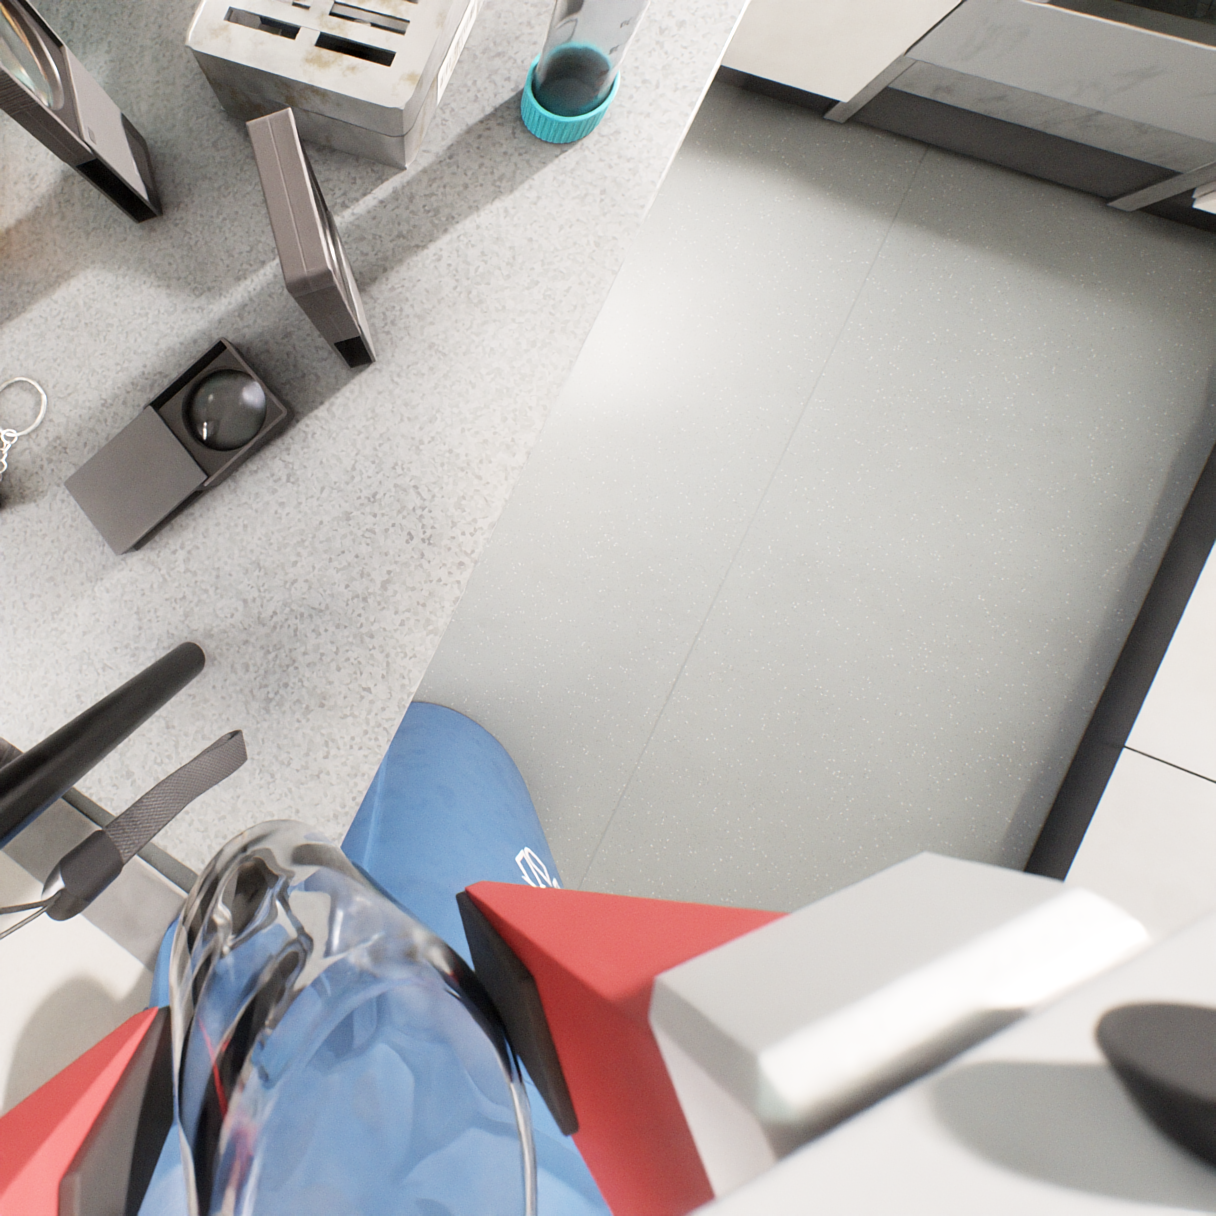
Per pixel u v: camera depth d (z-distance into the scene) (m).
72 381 0.213
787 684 0.960
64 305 0.217
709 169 1.075
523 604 1.041
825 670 0.953
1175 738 0.752
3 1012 0.768
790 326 1.021
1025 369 0.955
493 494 0.184
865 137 1.036
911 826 0.910
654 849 0.964
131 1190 0.053
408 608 0.184
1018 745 0.899
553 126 0.184
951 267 0.990
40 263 0.221
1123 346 0.936
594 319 0.185
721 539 1.001
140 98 0.222
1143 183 0.898
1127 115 0.781
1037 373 0.952
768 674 0.966
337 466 0.193
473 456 0.186
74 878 0.101
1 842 0.099
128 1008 0.846
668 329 1.054
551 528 1.048
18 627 0.205
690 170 1.080
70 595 0.203
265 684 0.189
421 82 0.171
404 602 0.184
